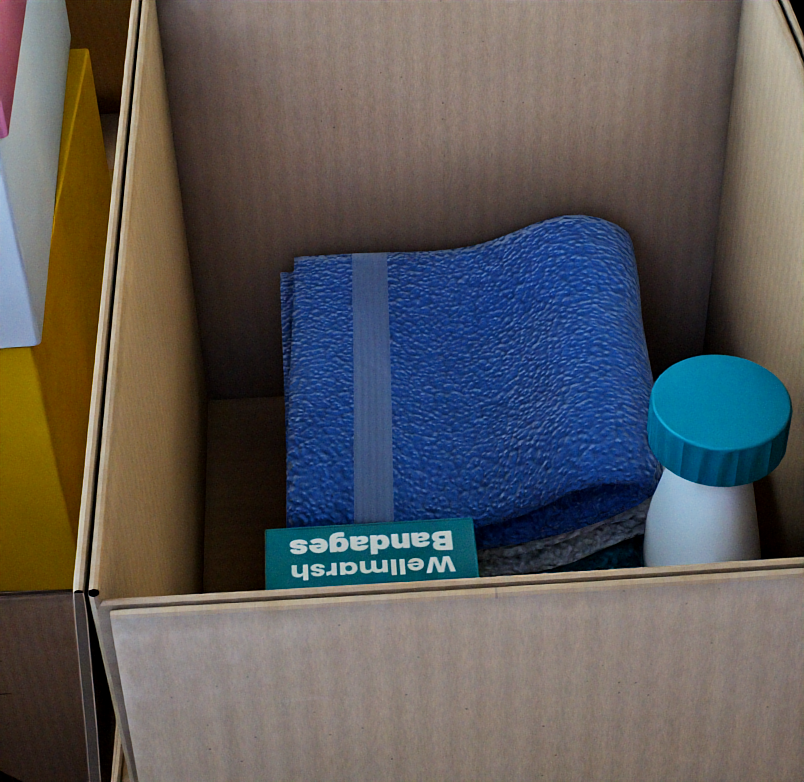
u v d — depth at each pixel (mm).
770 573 476
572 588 475
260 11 716
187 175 768
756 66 706
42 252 985
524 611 478
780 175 680
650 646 487
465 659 486
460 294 761
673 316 837
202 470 799
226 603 474
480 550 700
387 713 497
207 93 741
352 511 681
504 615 478
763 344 726
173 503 664
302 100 746
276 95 744
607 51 737
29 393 983
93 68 1517
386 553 643
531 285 750
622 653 488
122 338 550
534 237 765
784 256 683
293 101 746
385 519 682
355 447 699
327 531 652
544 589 475
